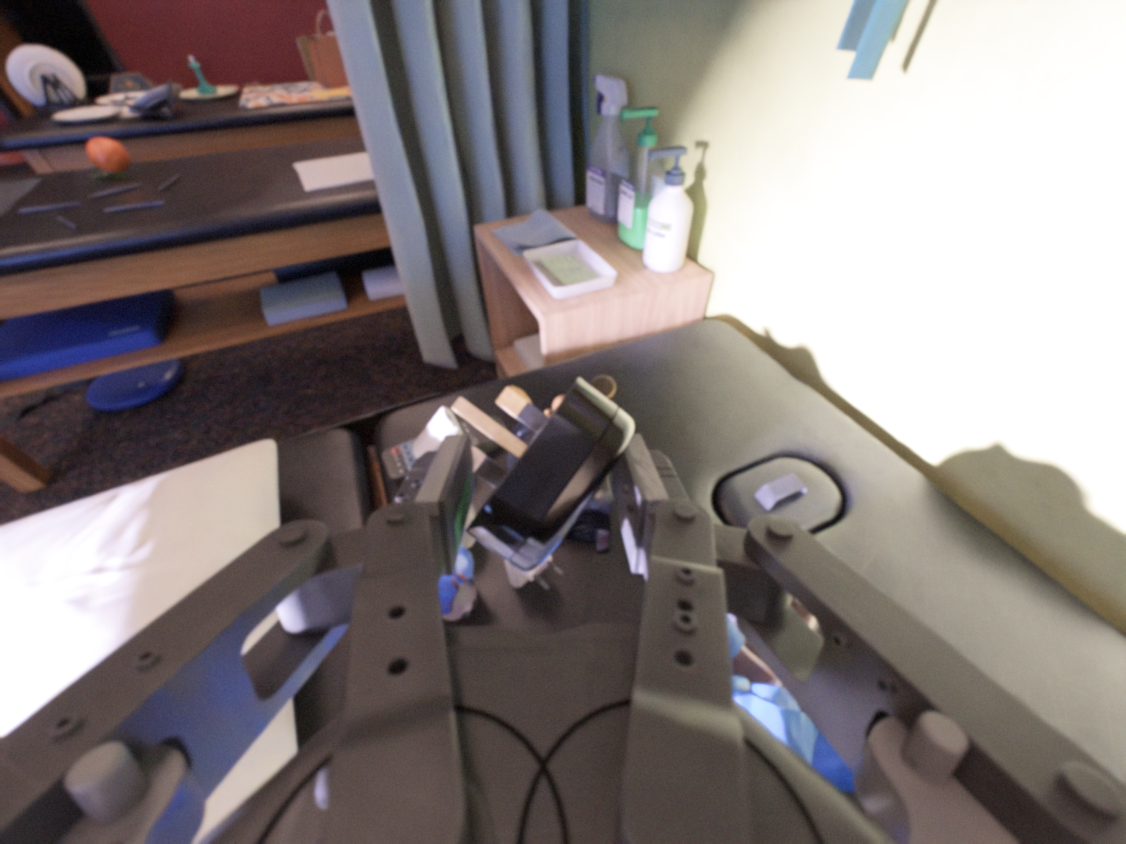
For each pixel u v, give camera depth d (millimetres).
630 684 61
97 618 330
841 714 74
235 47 4129
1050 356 455
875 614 72
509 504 113
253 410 1777
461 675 62
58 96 2109
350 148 1669
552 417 115
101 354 1471
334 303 1658
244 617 70
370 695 53
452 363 1395
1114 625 474
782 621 94
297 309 1612
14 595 343
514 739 55
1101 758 366
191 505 422
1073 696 397
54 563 364
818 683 78
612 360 748
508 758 53
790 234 692
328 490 567
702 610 66
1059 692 399
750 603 92
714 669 57
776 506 540
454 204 1080
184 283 1314
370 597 66
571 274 857
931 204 509
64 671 303
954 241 500
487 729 56
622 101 880
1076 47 378
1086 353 430
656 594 68
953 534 511
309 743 55
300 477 581
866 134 549
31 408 1804
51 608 335
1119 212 385
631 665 64
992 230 466
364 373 1932
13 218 1225
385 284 1721
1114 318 406
